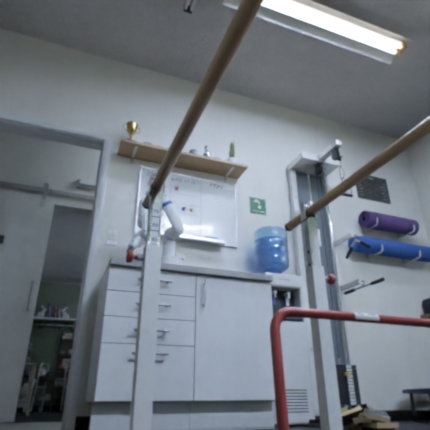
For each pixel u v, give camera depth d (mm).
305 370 2657
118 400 2046
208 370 2276
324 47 3424
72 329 9449
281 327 2716
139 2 3026
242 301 2526
